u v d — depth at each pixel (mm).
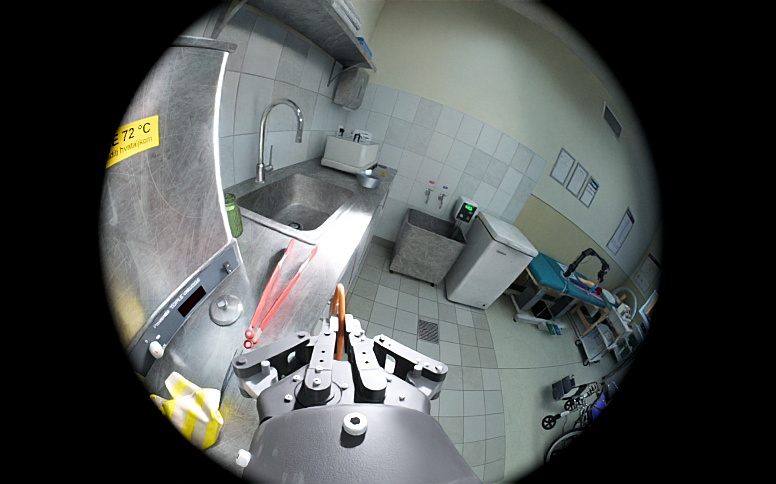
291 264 377
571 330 1558
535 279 1181
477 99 1140
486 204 1597
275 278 322
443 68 1060
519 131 1179
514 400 803
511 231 1334
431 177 1580
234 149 519
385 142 1491
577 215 1369
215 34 150
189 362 130
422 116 1316
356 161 1011
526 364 1101
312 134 1036
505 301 1821
